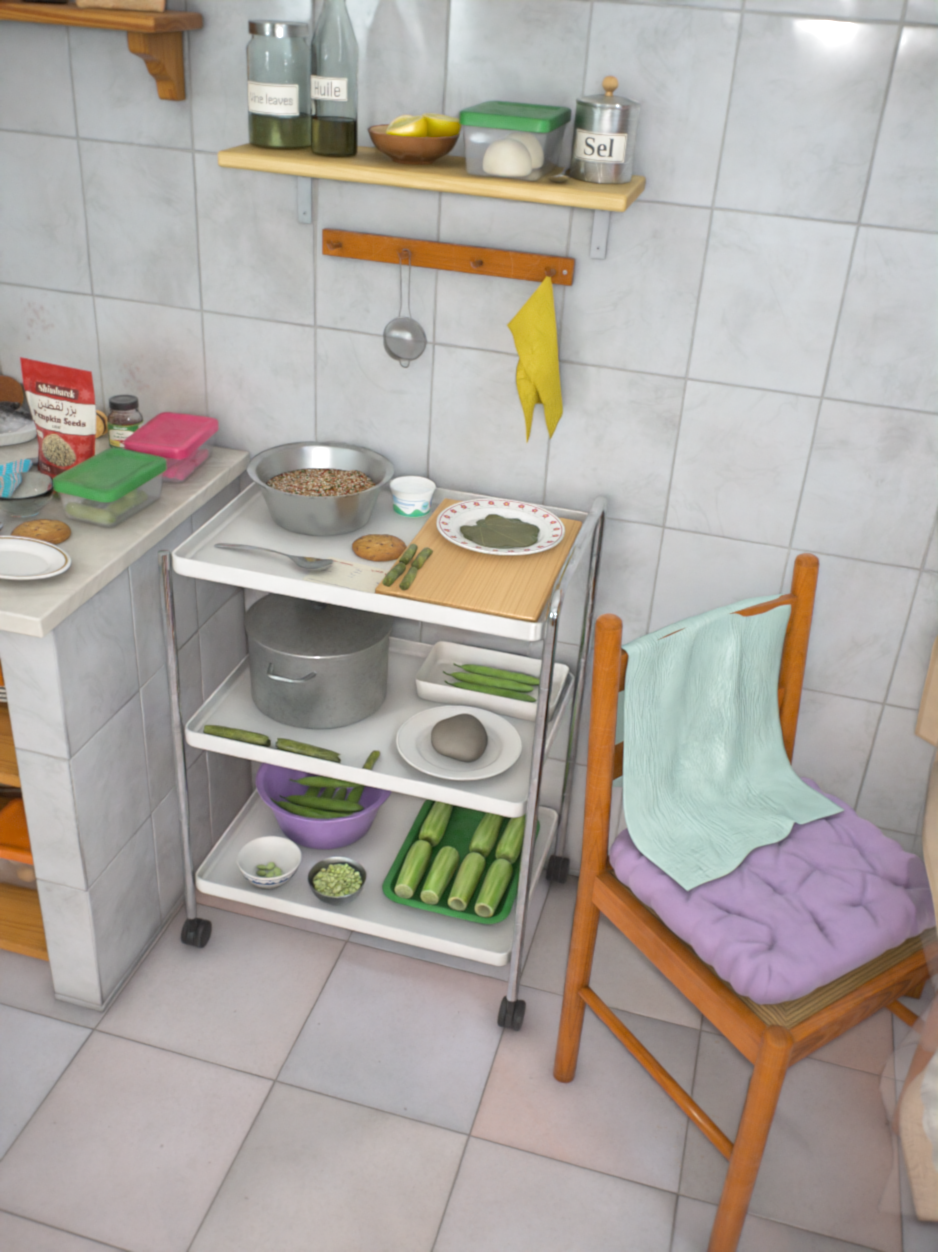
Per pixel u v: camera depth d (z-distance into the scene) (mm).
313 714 1899
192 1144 1756
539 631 1602
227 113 1805
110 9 1680
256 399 2019
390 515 1927
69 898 1846
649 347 1798
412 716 1931
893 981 1534
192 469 1968
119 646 1785
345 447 1955
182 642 1993
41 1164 1713
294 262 1887
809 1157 1799
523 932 1861
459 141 1732
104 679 1760
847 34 1539
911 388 1722
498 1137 1797
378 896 2027
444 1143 1782
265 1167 1730
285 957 2088
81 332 2050
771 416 1796
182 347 2011
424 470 1996
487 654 2093
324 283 1890
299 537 1836
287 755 1819
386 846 2140
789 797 1757
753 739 1778
